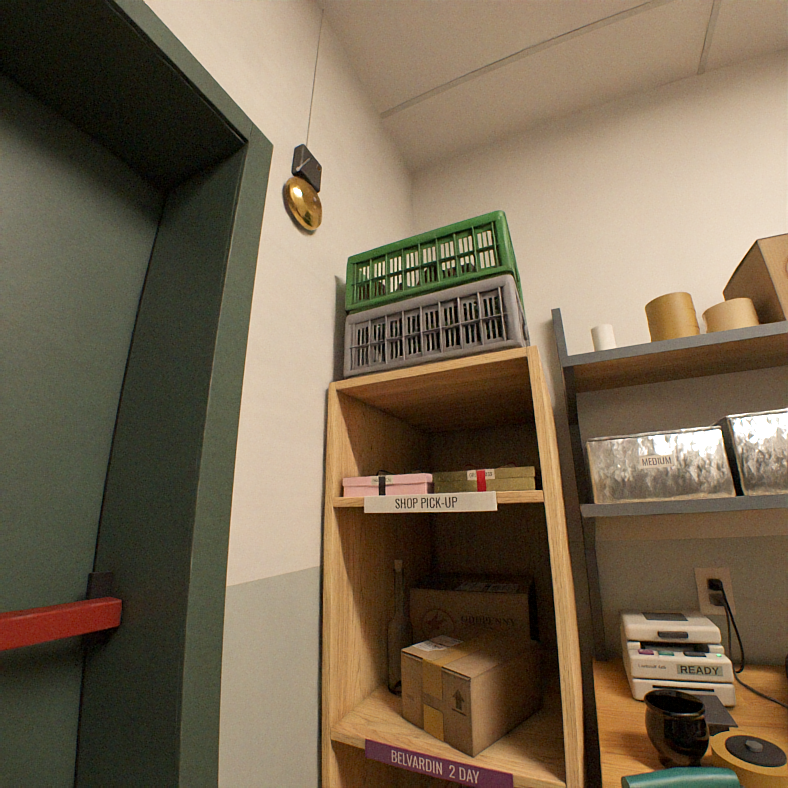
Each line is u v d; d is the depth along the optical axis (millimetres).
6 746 435
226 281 610
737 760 443
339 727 651
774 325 738
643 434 830
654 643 865
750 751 452
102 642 522
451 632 813
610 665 905
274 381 705
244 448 616
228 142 694
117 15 471
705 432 776
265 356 691
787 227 1016
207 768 447
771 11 1026
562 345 1187
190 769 427
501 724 610
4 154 525
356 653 760
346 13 1095
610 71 1260
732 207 1098
